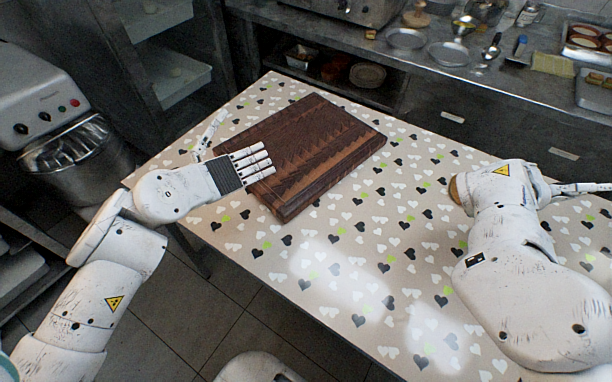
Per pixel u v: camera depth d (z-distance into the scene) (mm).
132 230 383
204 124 940
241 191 773
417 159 858
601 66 1079
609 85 973
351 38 1185
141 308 1321
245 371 862
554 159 1069
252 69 1630
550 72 1039
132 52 1098
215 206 741
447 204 758
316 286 618
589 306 200
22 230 1059
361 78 1444
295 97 1041
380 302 600
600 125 877
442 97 1125
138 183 389
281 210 692
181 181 432
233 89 1680
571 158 1034
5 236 1128
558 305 215
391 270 643
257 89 1068
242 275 1424
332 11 1248
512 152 1139
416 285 623
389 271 641
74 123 1364
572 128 970
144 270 383
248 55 1569
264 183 743
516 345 219
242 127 934
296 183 745
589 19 1205
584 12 1200
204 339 1246
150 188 395
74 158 1291
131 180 790
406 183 800
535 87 984
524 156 1124
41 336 315
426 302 601
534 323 219
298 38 1770
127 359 1195
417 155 868
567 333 199
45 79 1041
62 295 341
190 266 1449
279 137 852
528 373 218
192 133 912
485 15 1231
